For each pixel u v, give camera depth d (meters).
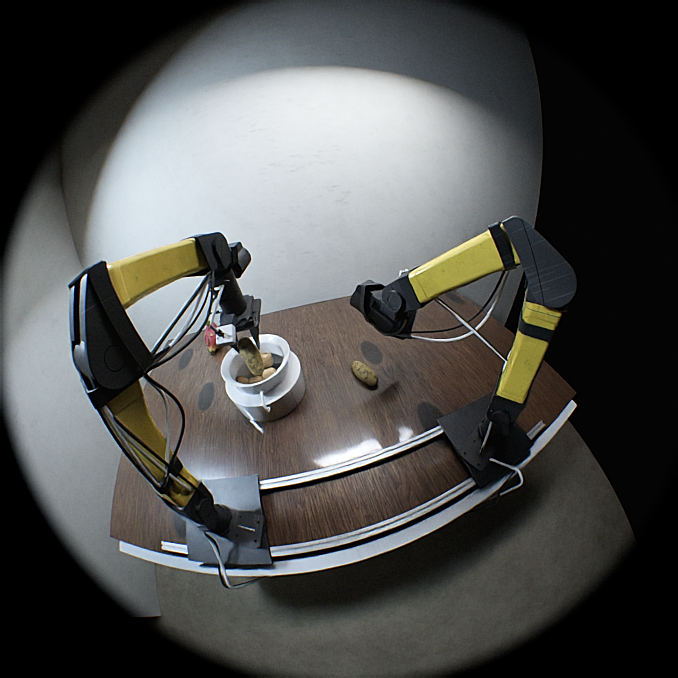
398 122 0.594
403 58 0.355
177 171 0.494
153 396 0.526
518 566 0.375
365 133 0.615
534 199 0.919
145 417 0.158
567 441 0.846
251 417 0.478
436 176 0.784
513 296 1.444
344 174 0.719
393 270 1.059
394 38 0.263
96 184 0.300
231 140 0.503
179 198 0.569
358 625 0.303
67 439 0.255
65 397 0.317
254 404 0.444
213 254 0.284
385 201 0.829
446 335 0.728
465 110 0.548
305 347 0.716
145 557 0.127
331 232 0.867
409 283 0.320
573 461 0.716
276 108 0.467
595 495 0.443
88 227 0.390
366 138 0.630
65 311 0.371
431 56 0.333
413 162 0.728
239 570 0.192
